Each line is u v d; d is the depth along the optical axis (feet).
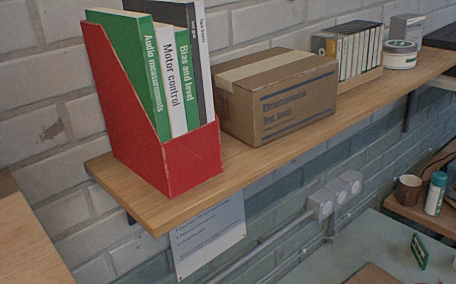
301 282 3.648
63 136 1.854
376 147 4.194
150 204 1.575
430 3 3.942
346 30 2.419
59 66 1.738
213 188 1.638
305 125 2.072
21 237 1.243
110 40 1.475
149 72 1.345
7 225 1.306
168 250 2.598
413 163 5.067
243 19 2.356
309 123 2.086
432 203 4.230
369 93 2.424
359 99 2.353
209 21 2.191
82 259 2.165
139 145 1.633
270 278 3.576
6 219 1.337
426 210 4.331
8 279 1.080
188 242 2.684
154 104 1.401
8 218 1.341
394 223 4.253
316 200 3.510
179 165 1.557
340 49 2.325
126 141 1.737
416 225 6.171
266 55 2.227
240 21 2.345
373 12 3.279
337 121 2.110
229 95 1.921
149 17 1.279
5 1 1.518
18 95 1.662
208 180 1.696
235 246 3.095
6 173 1.629
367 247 3.972
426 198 4.584
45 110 1.757
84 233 2.118
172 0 1.447
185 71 1.443
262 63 2.088
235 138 2.034
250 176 1.721
